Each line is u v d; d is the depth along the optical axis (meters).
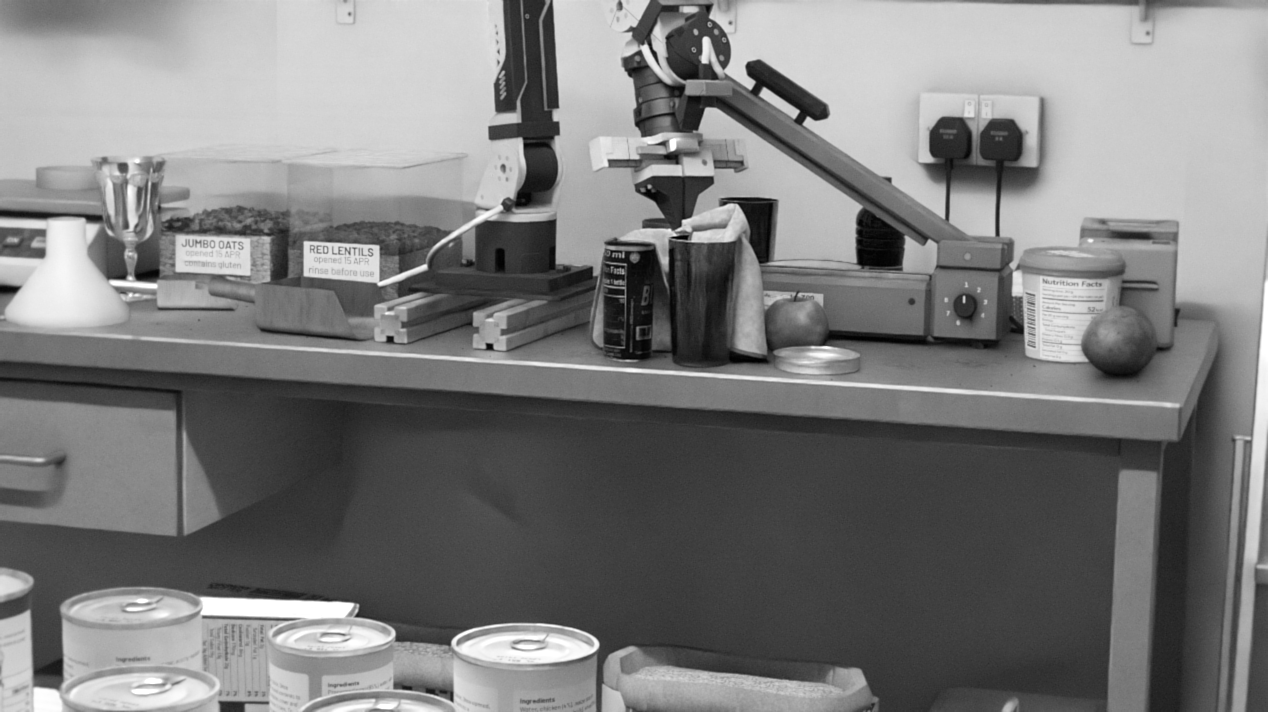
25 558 3.523
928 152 3.033
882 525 3.155
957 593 3.139
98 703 1.148
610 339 2.584
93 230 3.054
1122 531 2.452
